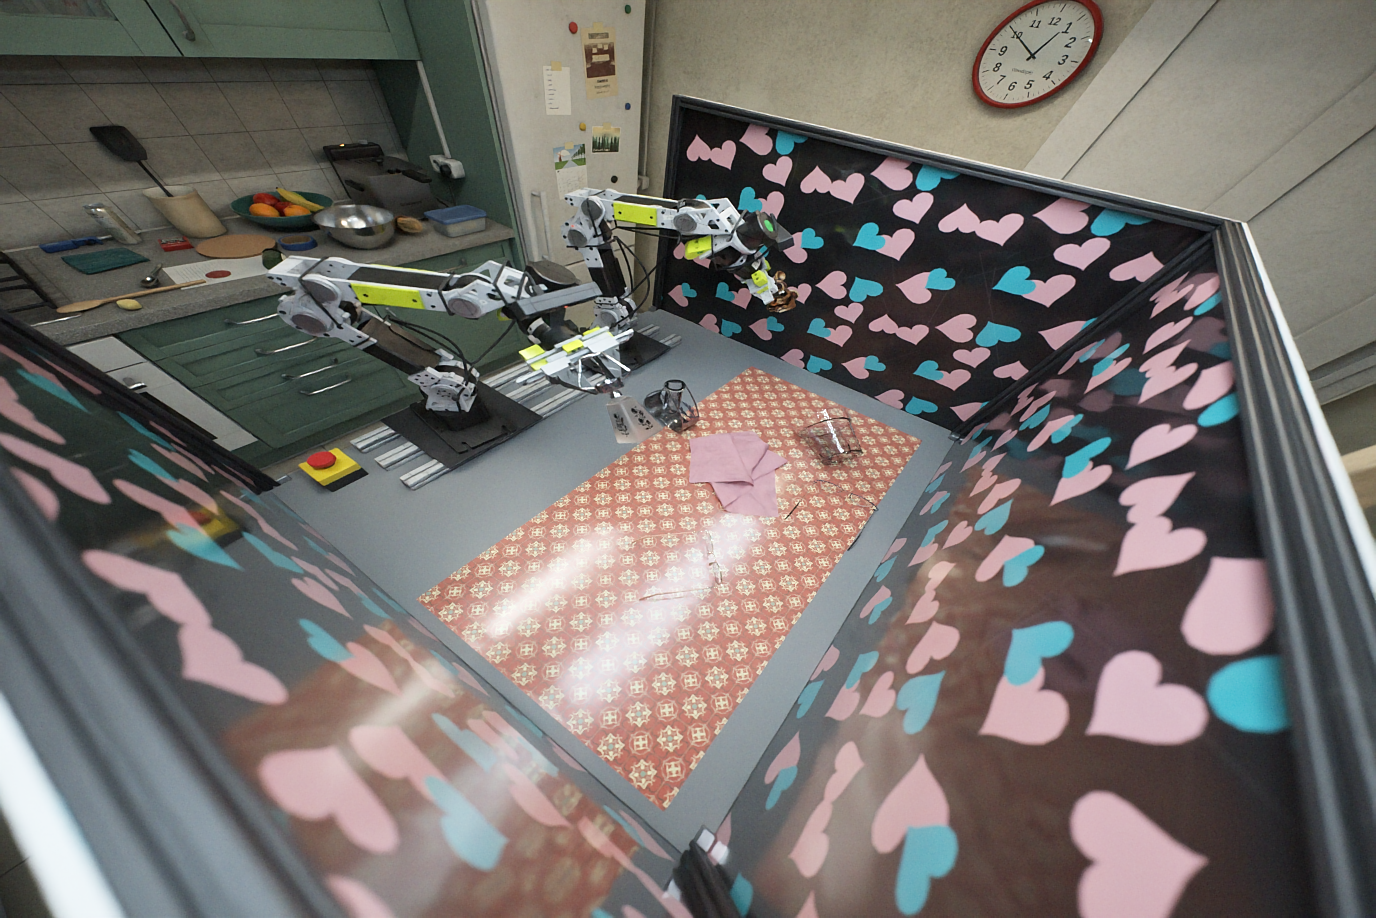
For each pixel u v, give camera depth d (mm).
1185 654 230
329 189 1698
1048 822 224
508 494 860
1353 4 838
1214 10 930
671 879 401
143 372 1210
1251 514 260
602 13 1368
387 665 374
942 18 1241
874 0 1295
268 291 1290
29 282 1131
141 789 108
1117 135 1125
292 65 1411
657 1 1622
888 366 1100
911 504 944
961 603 465
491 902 185
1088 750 234
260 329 1376
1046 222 736
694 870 465
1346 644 165
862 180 843
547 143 1529
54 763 107
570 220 870
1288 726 175
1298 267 1084
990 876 227
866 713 456
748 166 945
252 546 407
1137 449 409
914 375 1077
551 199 1693
